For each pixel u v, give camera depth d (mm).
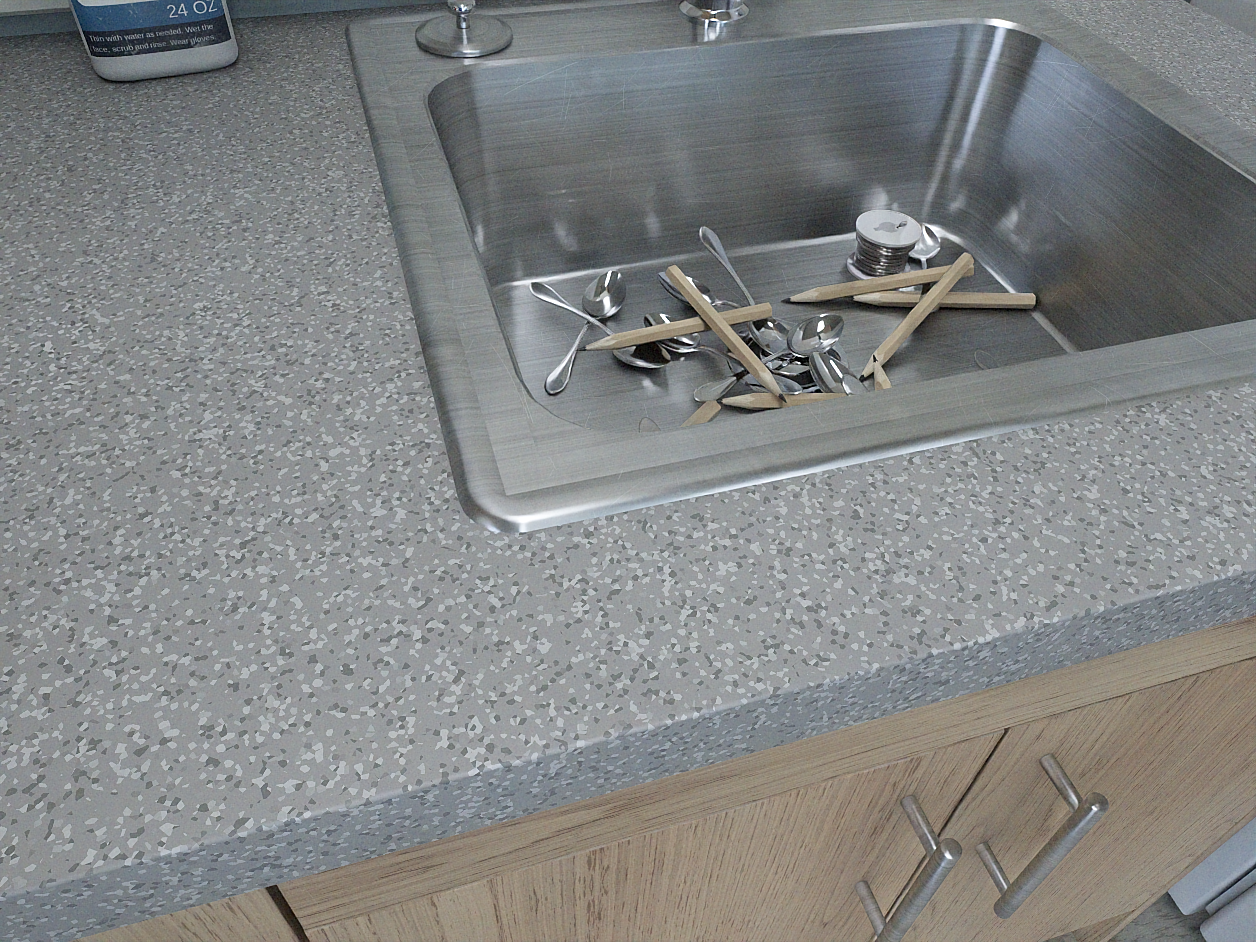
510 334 711
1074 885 834
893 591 341
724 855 519
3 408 393
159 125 568
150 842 270
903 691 338
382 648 318
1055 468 388
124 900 280
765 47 689
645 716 303
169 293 452
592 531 357
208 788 282
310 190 521
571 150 697
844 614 334
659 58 672
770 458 381
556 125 681
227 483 368
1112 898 926
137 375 410
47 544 344
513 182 700
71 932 284
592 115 684
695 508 366
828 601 337
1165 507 375
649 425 614
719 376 685
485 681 310
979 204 797
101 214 498
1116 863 822
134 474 369
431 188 522
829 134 752
